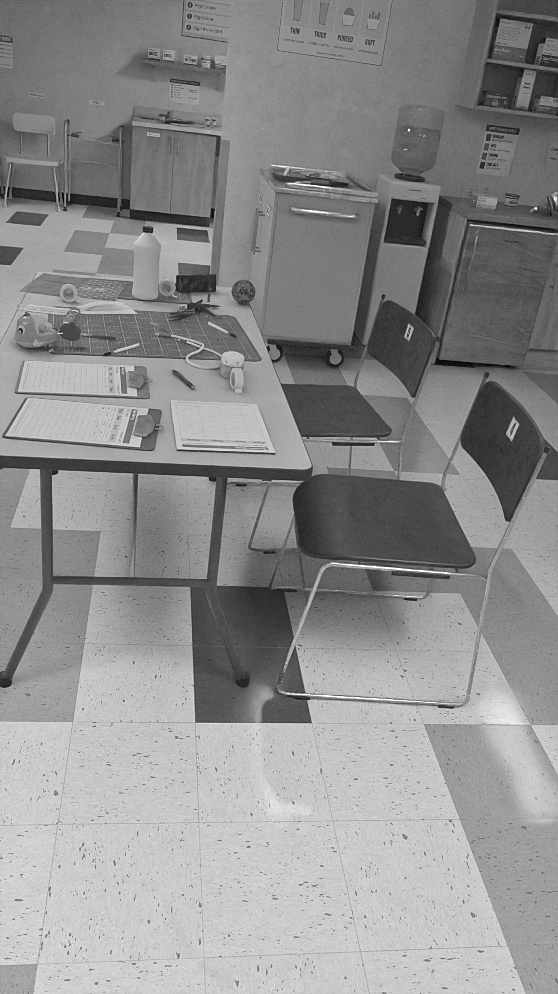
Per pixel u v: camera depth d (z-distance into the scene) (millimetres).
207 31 7724
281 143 4767
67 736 1945
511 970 1556
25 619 2316
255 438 1810
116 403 1903
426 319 5083
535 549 3036
